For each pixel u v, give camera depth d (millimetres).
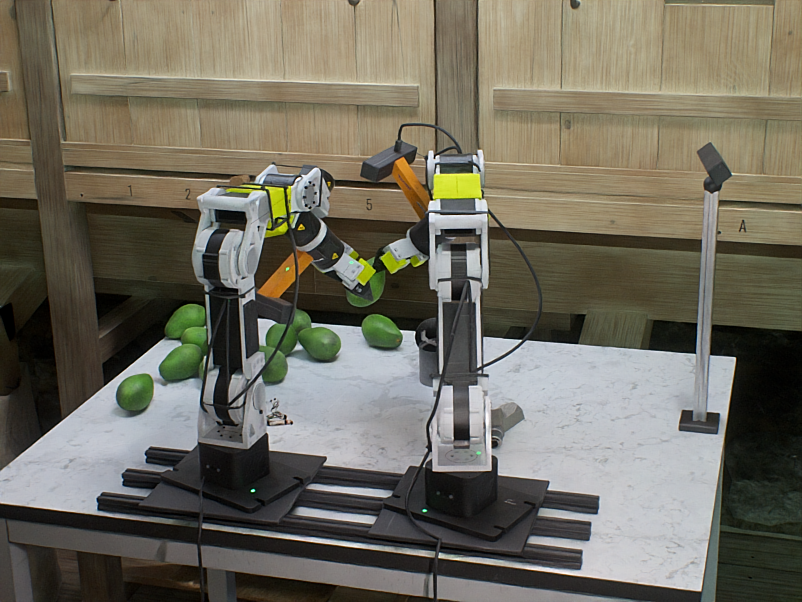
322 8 2533
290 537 1860
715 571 2519
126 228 3203
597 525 1873
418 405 2265
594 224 2507
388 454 2094
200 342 2446
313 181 2038
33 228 3276
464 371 1848
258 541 1872
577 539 1835
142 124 2716
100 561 3088
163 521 1911
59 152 2777
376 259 2124
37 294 3337
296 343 2484
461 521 1818
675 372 2373
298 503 1940
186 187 2720
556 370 2394
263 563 1894
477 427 1808
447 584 1822
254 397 1905
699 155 2058
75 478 2043
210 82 2632
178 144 2708
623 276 2897
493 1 2439
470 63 2475
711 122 2399
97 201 2788
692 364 2406
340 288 3096
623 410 2228
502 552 1766
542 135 2493
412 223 2893
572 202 2505
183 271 3197
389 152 2103
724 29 2343
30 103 2759
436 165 1999
